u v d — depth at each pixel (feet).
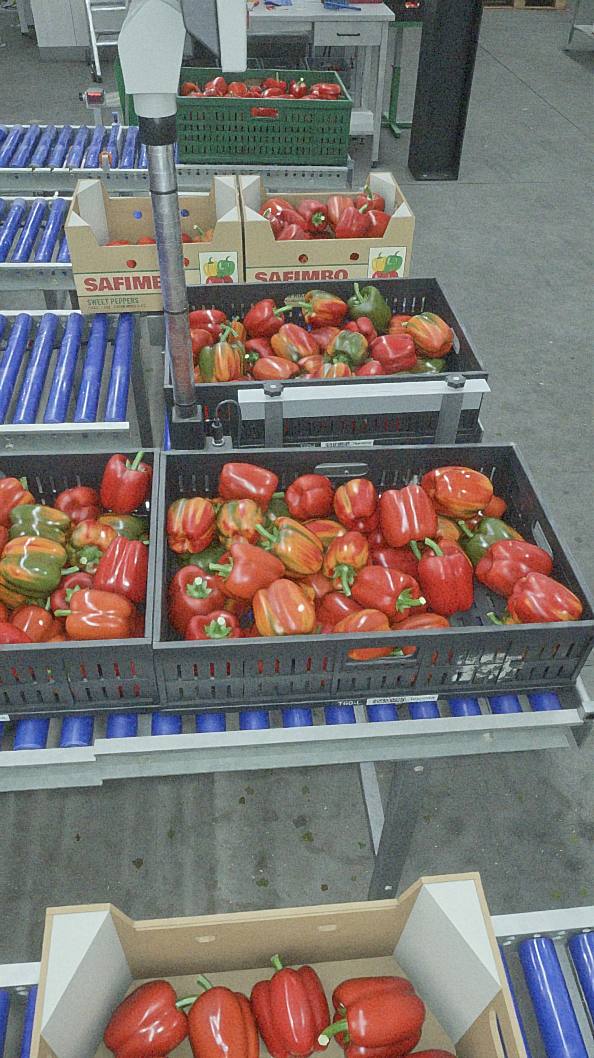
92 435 5.211
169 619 3.666
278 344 5.295
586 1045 2.781
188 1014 2.503
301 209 6.452
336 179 8.969
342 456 4.173
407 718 6.837
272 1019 2.474
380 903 2.441
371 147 17.915
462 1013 2.443
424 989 2.655
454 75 15.388
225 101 8.325
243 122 8.506
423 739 3.654
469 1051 2.442
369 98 20.879
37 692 3.521
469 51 15.016
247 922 2.392
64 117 19.341
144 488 3.951
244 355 5.258
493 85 22.079
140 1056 2.412
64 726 3.476
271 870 5.853
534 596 3.422
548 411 10.276
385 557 3.917
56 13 22.564
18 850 5.931
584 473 9.344
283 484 4.931
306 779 6.401
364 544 3.836
